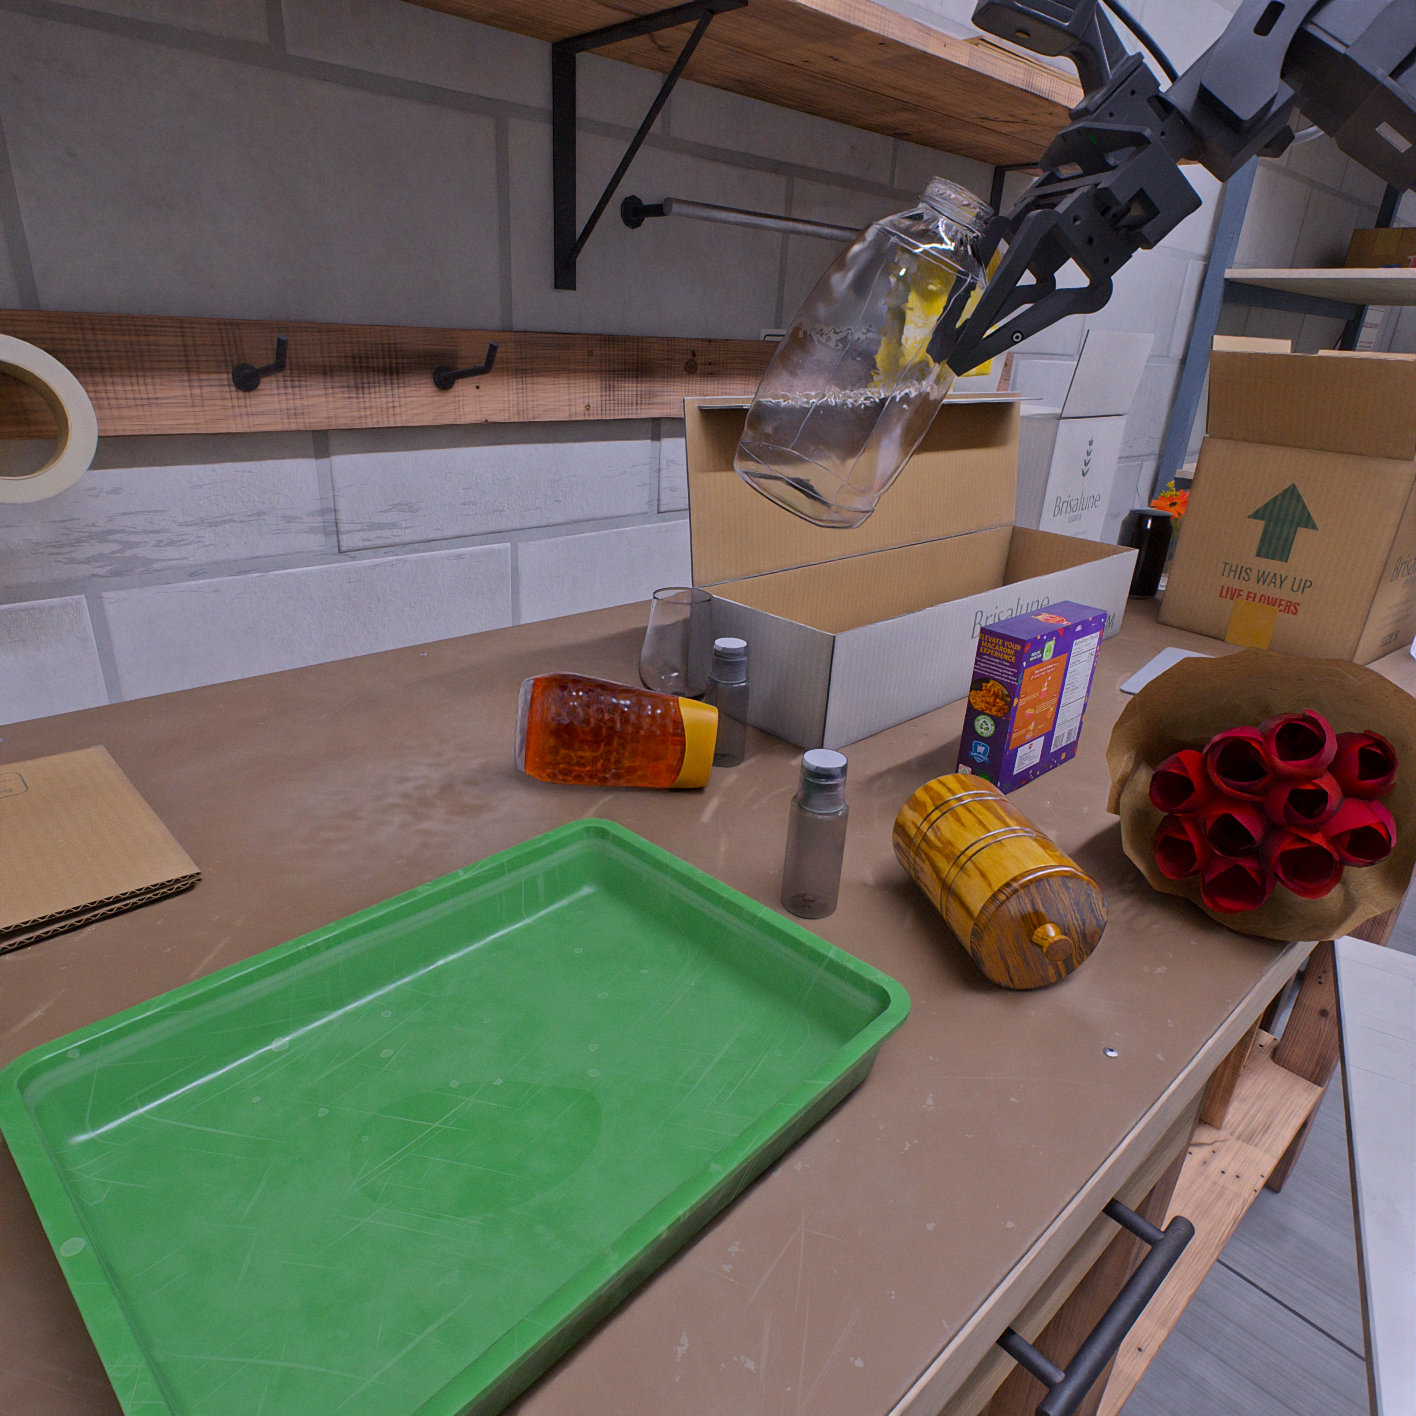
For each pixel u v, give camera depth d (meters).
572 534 1.066
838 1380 0.309
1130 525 1.256
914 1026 0.470
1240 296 2.018
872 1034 0.398
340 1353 0.306
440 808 0.652
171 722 0.762
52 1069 0.366
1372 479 0.971
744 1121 0.403
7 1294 0.322
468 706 0.823
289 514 0.845
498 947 0.506
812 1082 0.371
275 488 0.830
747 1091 0.419
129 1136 0.380
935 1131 0.408
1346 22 0.401
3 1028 0.438
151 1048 0.392
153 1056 0.393
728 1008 0.469
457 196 0.855
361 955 0.457
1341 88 0.420
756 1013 0.467
